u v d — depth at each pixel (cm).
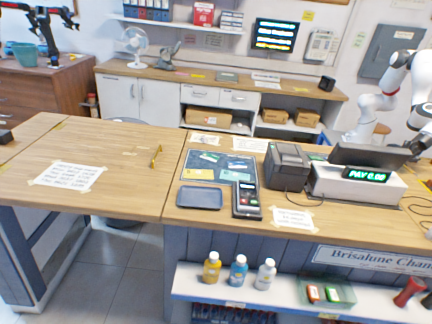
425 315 99.1
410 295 96.1
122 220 190.1
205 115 265.6
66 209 89.5
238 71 278.6
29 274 126.9
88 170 105.5
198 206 91.9
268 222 91.2
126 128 140.0
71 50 277.5
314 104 290.7
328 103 279.4
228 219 90.5
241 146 136.1
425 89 133.8
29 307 138.2
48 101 226.3
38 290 135.7
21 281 123.3
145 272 168.6
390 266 101.1
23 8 230.9
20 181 96.0
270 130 310.9
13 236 113.1
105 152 118.1
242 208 90.2
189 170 112.7
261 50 266.1
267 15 249.2
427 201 111.8
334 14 245.8
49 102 226.7
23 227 119.7
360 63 267.4
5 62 222.4
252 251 101.9
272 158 103.8
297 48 263.2
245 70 277.6
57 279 154.1
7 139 115.0
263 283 97.3
